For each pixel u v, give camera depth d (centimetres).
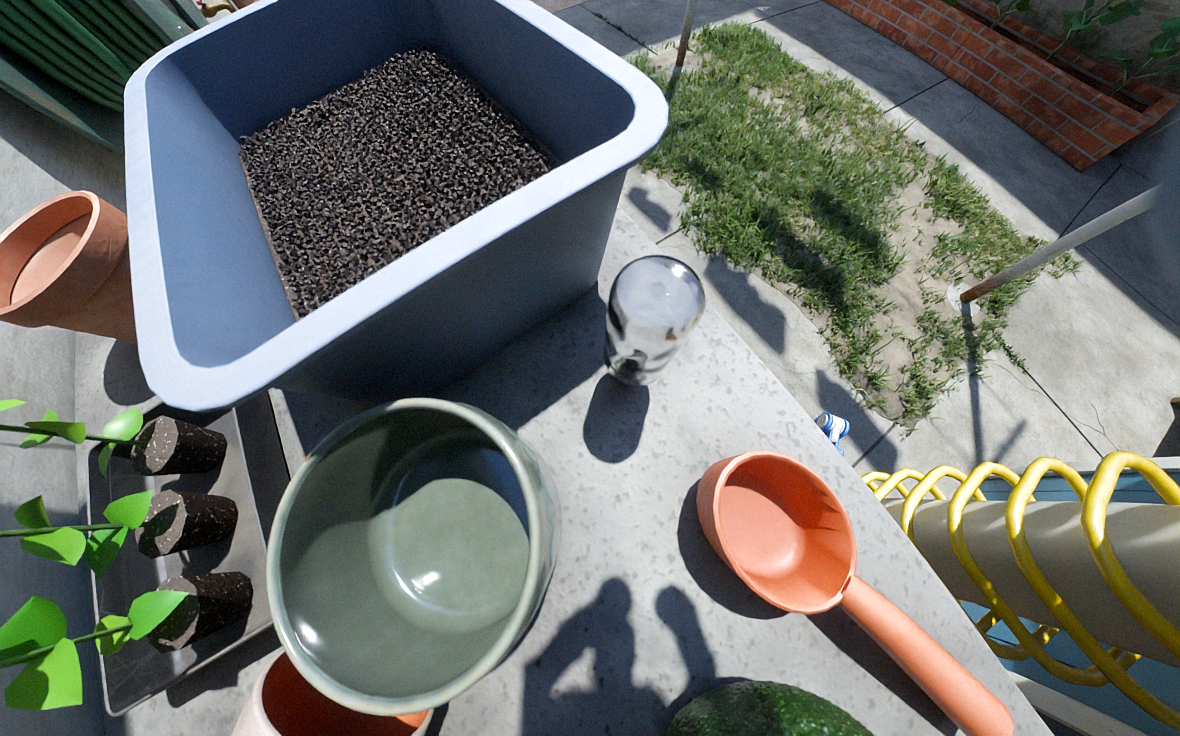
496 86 22.0
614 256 24.7
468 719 15.8
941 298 115.1
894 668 15.5
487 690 16.2
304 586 12.5
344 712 15.6
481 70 22.4
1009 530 30.3
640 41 178.6
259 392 9.6
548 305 20.9
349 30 22.3
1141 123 116.0
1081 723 35.4
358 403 21.7
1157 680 34.6
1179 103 121.7
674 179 137.0
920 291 117.2
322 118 23.1
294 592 11.8
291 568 12.1
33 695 9.4
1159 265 118.3
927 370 106.8
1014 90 144.4
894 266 117.4
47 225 18.7
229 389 9.4
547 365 22.0
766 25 183.3
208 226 15.2
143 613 12.9
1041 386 102.8
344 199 19.9
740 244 123.6
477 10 18.5
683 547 18.1
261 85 21.6
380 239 18.7
